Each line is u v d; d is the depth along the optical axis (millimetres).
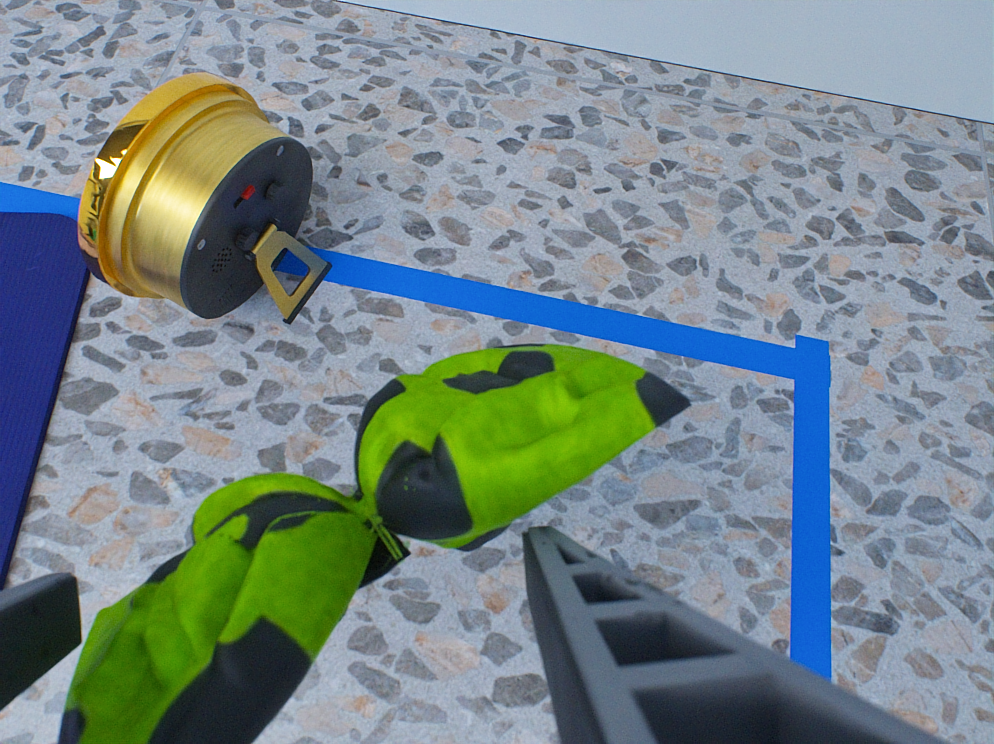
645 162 300
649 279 275
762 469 244
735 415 252
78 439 233
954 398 261
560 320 264
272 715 72
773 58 311
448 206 283
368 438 99
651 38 314
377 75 311
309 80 307
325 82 307
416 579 221
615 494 237
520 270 273
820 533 236
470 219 281
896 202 299
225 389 244
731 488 241
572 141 302
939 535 239
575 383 100
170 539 222
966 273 286
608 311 267
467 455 92
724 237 286
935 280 283
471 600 220
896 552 235
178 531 223
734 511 237
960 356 269
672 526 234
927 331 273
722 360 261
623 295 271
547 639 68
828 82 318
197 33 315
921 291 281
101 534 221
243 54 311
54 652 87
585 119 308
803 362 263
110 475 229
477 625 217
